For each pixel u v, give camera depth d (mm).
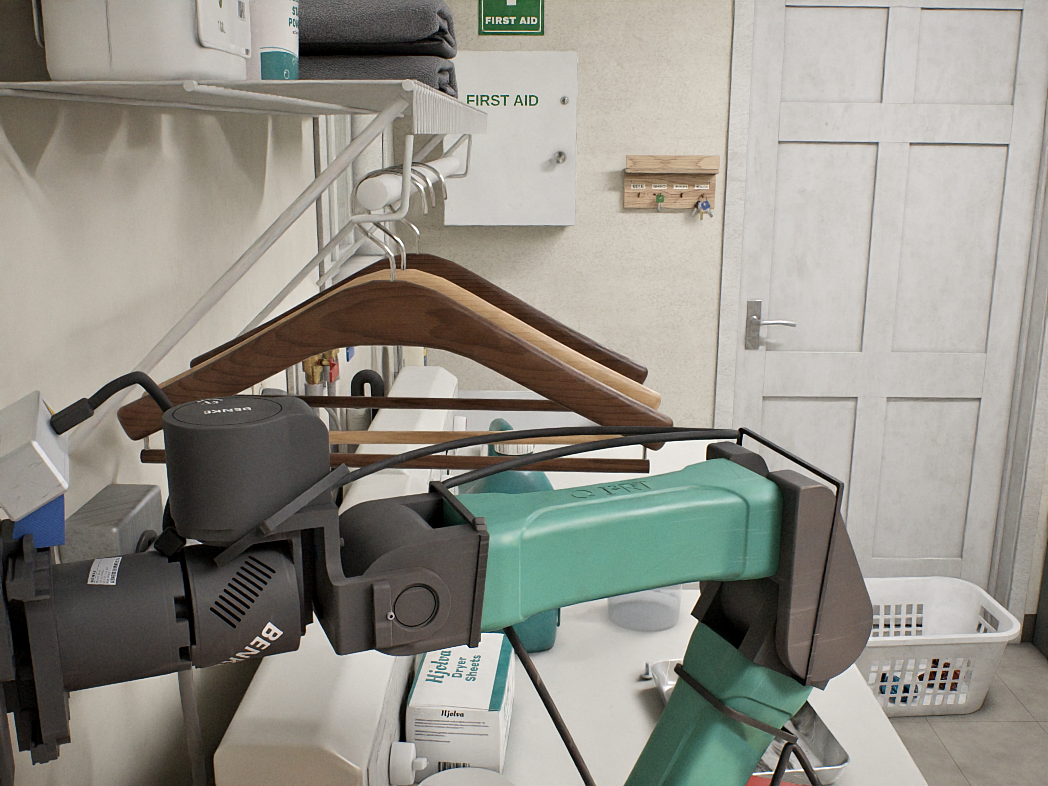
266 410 468
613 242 2975
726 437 638
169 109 1097
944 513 3296
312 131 1821
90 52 691
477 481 1409
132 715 1003
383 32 1187
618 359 972
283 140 1608
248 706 880
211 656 464
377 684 955
